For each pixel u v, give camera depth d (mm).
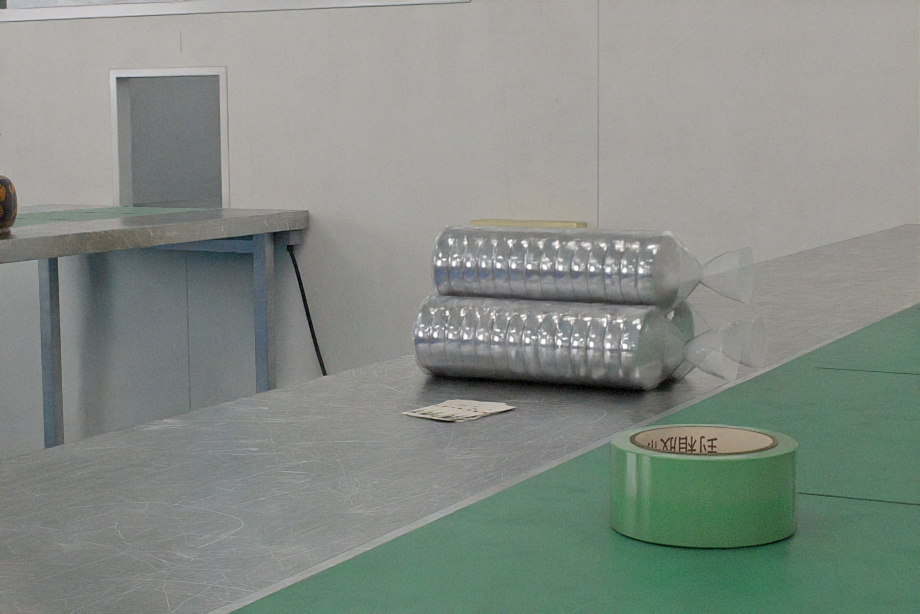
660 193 3743
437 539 923
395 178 4053
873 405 1332
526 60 3861
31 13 4514
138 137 5826
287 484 1073
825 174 3567
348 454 1166
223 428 1266
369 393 1420
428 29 3970
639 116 3747
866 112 3513
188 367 4398
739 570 856
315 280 4189
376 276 4106
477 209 3959
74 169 4508
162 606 808
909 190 3488
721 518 895
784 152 3603
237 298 4304
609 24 3758
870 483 1053
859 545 903
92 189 4487
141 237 3598
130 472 1112
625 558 881
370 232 4101
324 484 1072
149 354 4455
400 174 4046
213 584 845
